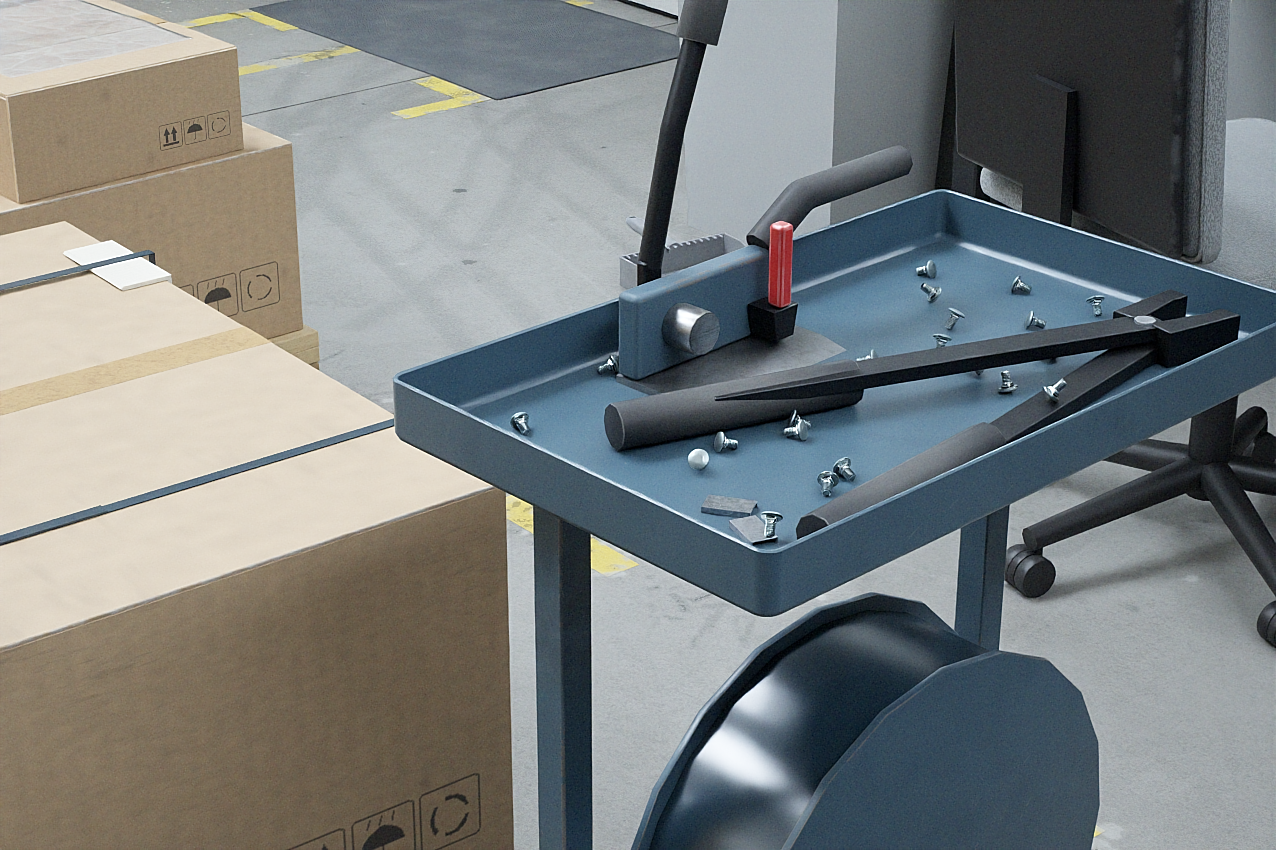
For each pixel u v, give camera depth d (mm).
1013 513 3035
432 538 1842
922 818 1527
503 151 4368
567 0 5349
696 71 1457
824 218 3731
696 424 1402
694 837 1491
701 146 3917
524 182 4209
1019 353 1477
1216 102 2419
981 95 2730
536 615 1430
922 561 2917
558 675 1431
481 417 1442
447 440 1380
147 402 2005
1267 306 1541
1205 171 2453
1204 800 2444
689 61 1454
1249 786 2467
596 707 2607
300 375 2057
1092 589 2853
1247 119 3022
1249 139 2898
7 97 2826
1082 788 1656
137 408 1994
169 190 3001
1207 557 2927
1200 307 1579
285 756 1822
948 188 3930
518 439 1330
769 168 3799
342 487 1858
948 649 1550
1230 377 1464
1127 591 2848
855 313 1595
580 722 1454
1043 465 1351
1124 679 2662
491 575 1893
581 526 1310
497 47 4985
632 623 2776
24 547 1767
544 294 3722
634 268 3707
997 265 1677
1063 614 2797
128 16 3147
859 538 1251
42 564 1742
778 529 1308
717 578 1237
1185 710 2603
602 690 2640
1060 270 1657
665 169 1467
